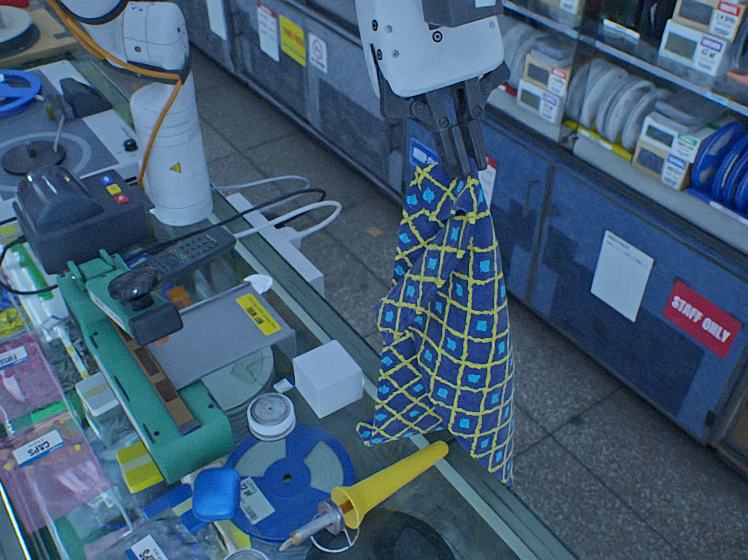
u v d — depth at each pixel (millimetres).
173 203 1142
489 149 2173
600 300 2034
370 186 2941
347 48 2641
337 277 2529
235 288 956
